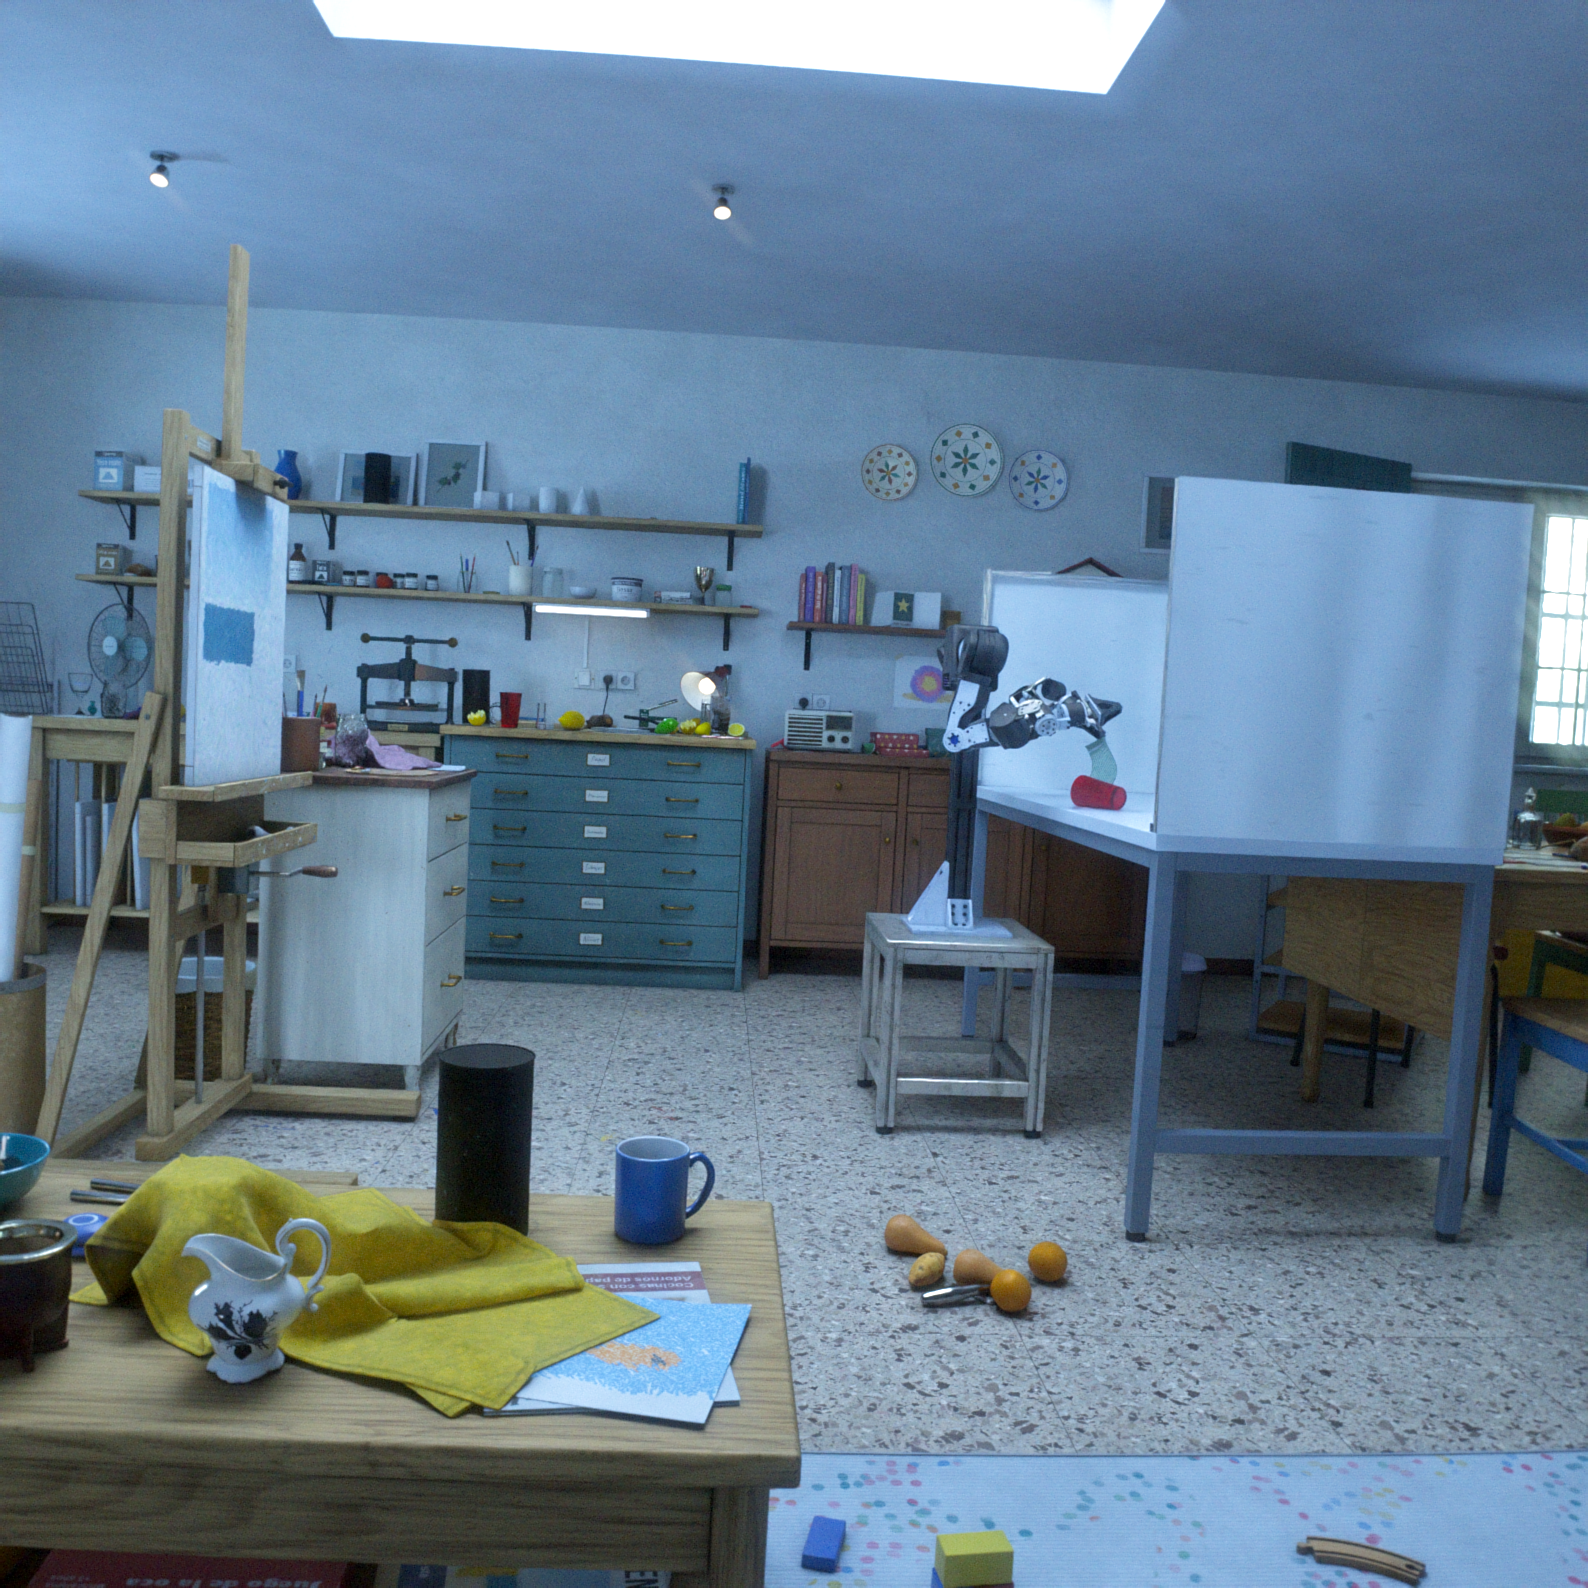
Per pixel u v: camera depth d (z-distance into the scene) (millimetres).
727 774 4658
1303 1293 2351
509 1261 1332
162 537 2487
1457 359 4977
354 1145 2884
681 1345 1176
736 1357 1171
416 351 5182
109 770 5156
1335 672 2502
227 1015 2947
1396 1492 1707
